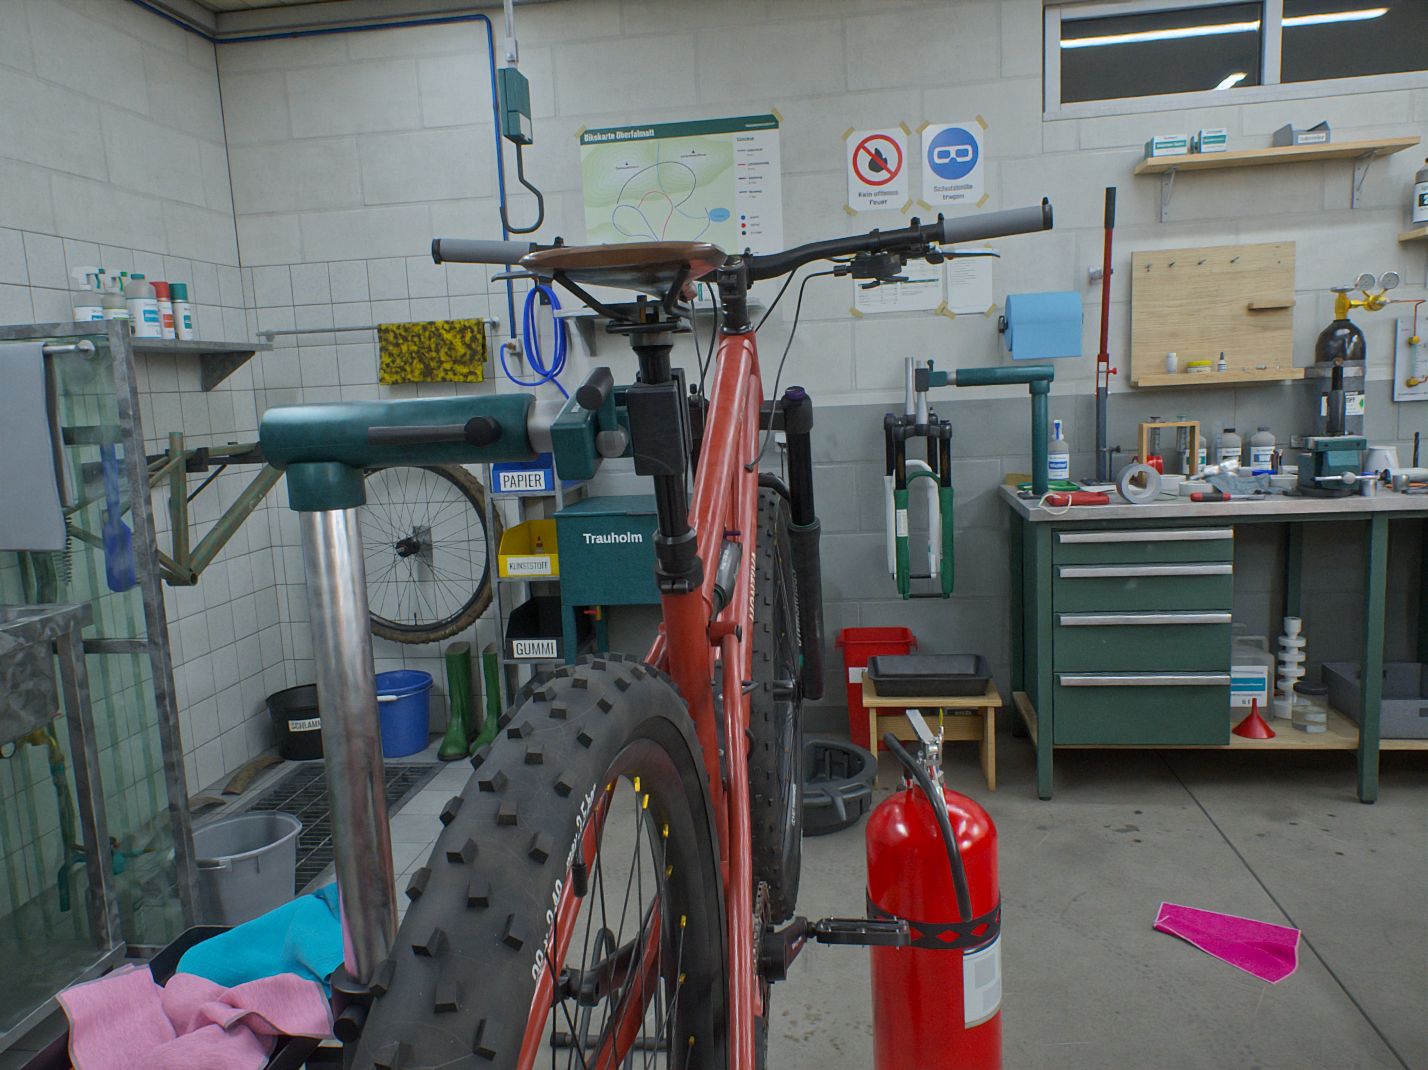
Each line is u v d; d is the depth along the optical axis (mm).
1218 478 3226
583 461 812
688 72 3686
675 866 846
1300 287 3520
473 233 3873
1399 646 3643
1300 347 3547
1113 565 3115
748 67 3657
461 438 833
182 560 3132
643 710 612
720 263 744
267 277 4005
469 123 3816
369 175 3894
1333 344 3392
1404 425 3539
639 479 3922
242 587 3963
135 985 1060
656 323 787
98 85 3297
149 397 3481
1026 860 2866
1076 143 3551
